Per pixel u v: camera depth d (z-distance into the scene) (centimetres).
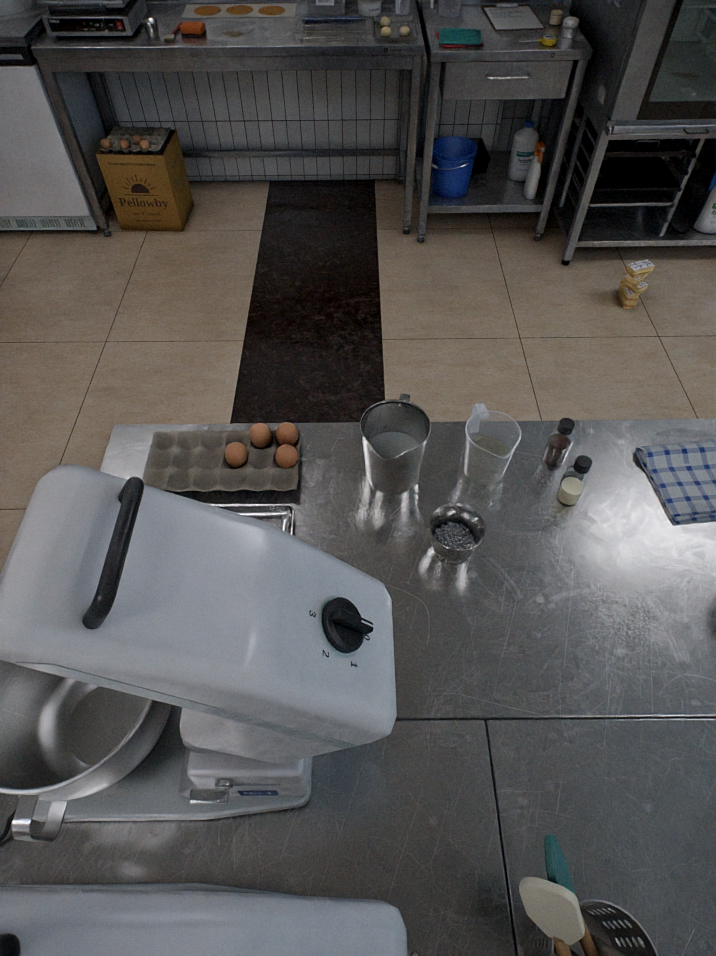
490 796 83.6
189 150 344.1
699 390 250.7
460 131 332.8
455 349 267.4
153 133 308.2
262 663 50.3
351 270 304.4
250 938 39.9
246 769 70.8
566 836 80.7
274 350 267.8
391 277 300.5
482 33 262.4
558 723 89.4
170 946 37.1
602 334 272.8
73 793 68.1
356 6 285.7
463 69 256.1
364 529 110.3
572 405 245.9
